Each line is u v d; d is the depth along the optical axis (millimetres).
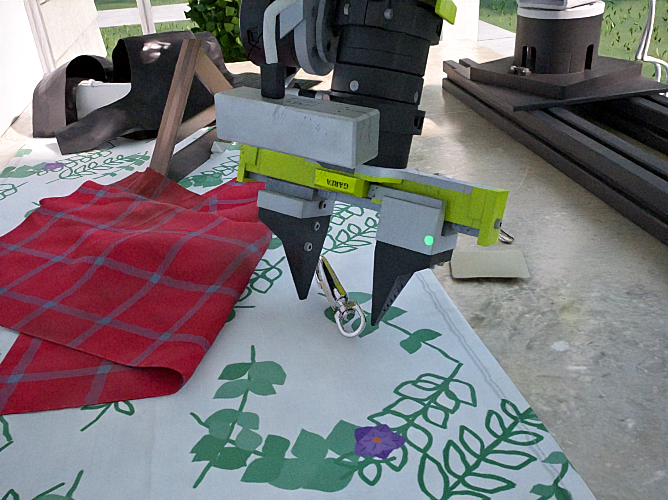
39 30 1080
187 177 681
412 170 398
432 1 383
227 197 602
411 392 364
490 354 389
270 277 486
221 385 379
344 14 370
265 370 389
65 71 837
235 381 382
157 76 814
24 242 563
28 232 580
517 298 442
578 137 600
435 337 407
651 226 504
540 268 475
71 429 355
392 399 360
